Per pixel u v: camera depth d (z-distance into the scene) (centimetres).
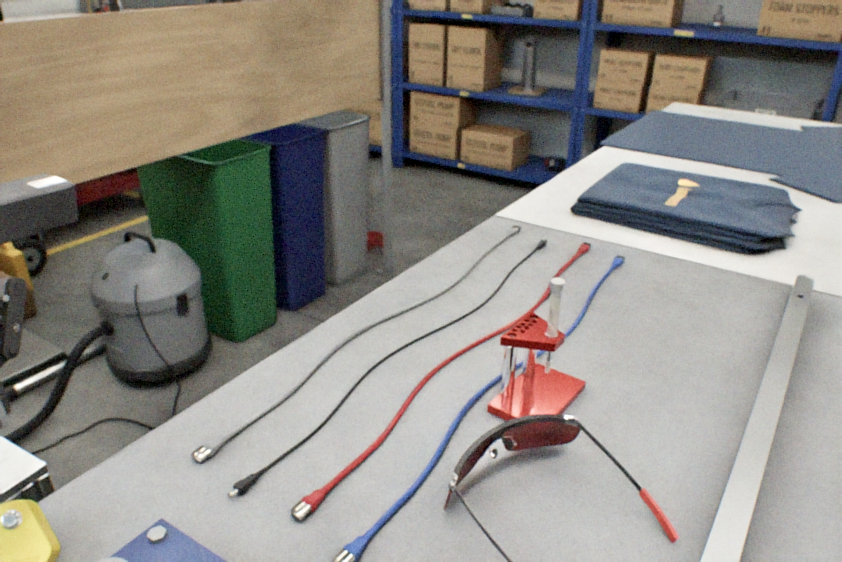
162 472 60.0
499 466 61.5
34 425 198.3
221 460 61.6
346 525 54.9
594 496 58.2
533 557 52.2
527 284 95.0
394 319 85.5
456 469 54.7
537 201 126.4
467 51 394.9
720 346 80.7
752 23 347.1
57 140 162.4
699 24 353.5
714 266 101.6
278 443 63.8
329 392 71.3
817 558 52.2
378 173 437.6
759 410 64.5
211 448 61.6
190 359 222.9
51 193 40.3
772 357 73.1
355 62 249.8
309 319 265.3
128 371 216.5
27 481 84.1
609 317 86.8
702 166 149.2
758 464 57.6
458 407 69.3
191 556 49.0
